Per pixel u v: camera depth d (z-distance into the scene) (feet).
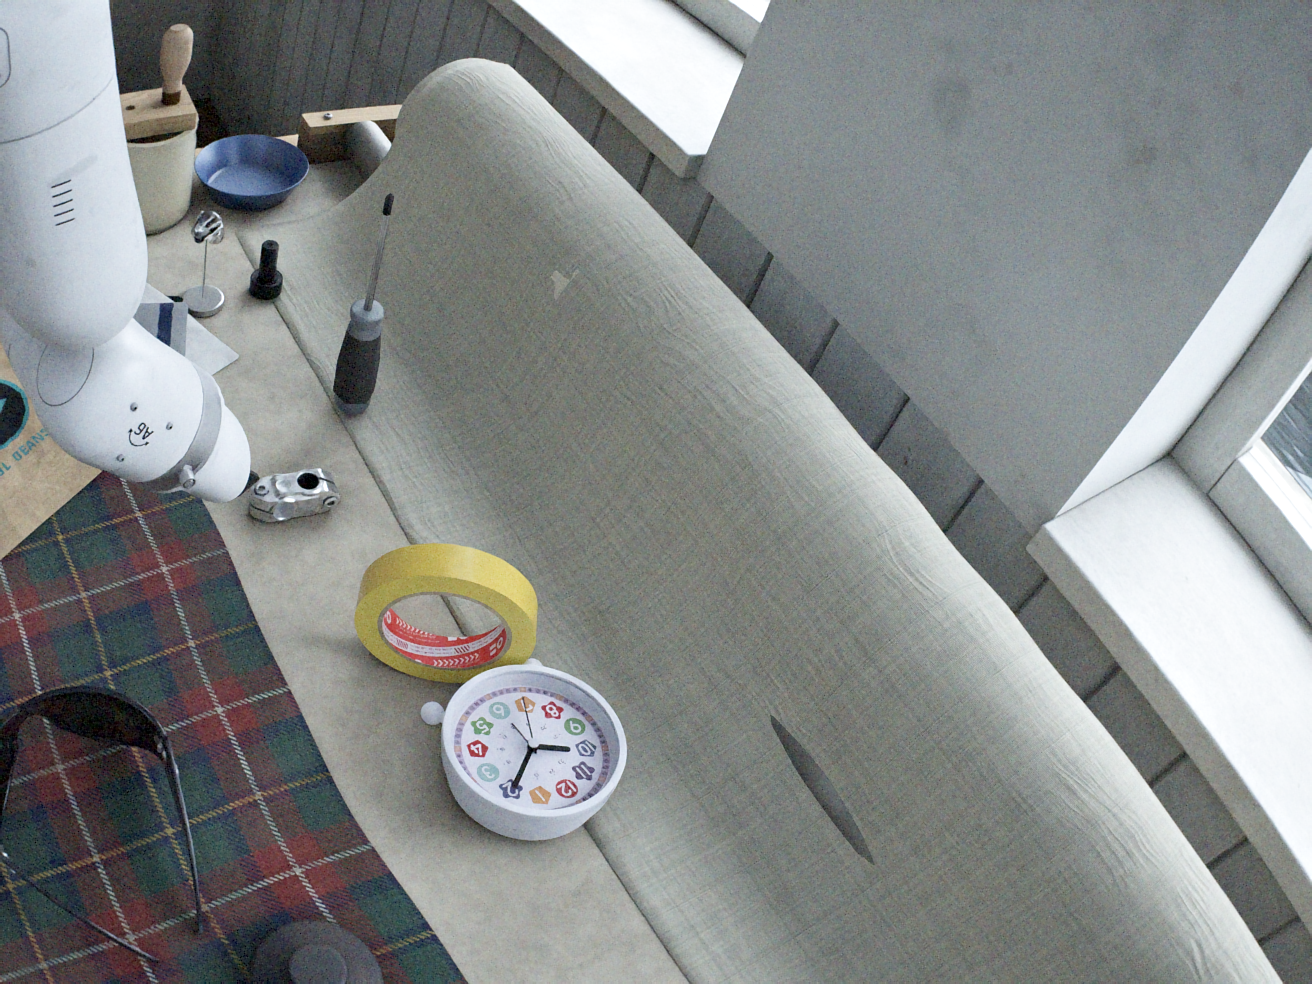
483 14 4.600
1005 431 2.909
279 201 3.060
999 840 1.798
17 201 1.121
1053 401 2.746
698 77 4.162
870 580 2.044
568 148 2.750
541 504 2.528
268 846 1.761
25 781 1.640
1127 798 1.770
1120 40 2.247
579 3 4.416
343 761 1.947
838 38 3.016
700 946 1.897
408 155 2.979
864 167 3.088
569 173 2.668
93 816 1.657
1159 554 2.882
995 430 2.938
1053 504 2.822
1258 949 1.600
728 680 2.239
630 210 2.621
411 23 5.192
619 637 2.342
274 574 2.191
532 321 2.623
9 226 1.151
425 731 2.057
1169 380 2.519
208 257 2.826
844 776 2.066
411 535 2.386
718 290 2.499
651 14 4.578
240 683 1.977
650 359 2.380
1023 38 2.489
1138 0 2.157
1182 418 3.038
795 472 2.175
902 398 3.214
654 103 3.832
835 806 2.066
